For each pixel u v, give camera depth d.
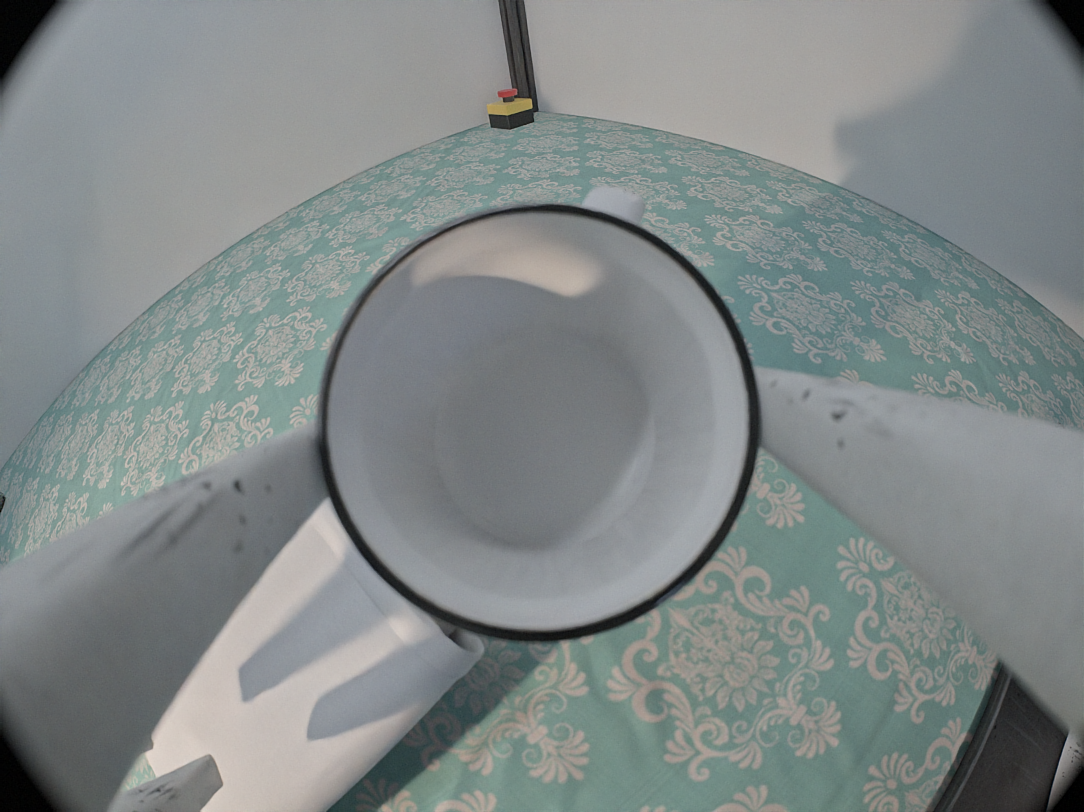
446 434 0.147
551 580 0.094
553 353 0.153
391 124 0.656
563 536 0.141
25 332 0.310
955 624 0.139
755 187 0.458
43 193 0.248
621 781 0.132
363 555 0.073
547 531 0.143
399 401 0.109
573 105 0.737
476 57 0.668
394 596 0.125
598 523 0.141
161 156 0.391
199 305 0.449
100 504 0.248
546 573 0.101
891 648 0.144
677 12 0.446
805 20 0.329
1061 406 0.199
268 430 0.281
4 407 0.304
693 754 0.136
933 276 0.324
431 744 0.148
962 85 0.231
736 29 0.409
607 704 0.156
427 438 0.134
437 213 0.478
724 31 0.424
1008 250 0.301
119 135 0.313
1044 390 0.214
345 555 0.135
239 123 0.460
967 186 0.308
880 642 0.148
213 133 0.437
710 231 0.387
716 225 0.394
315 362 0.323
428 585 0.076
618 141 0.602
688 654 0.166
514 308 0.127
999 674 0.108
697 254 0.360
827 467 0.057
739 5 0.375
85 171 0.296
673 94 0.569
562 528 0.143
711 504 0.078
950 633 0.137
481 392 0.152
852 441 0.050
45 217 0.270
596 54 0.607
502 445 0.149
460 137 0.727
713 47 0.457
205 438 0.284
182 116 0.379
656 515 0.103
